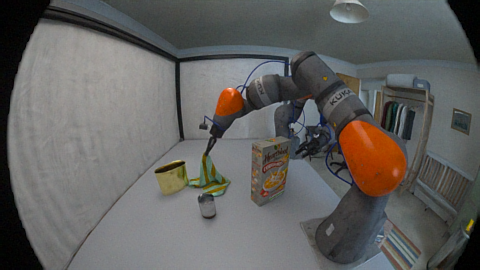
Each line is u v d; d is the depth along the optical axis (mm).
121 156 636
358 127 279
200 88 1473
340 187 1857
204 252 390
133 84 708
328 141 656
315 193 713
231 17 1326
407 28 519
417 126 1257
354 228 291
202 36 1838
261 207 635
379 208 270
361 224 278
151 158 973
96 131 439
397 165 190
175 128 1457
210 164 745
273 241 447
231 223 537
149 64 856
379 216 265
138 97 792
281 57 1371
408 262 378
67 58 169
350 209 325
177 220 519
